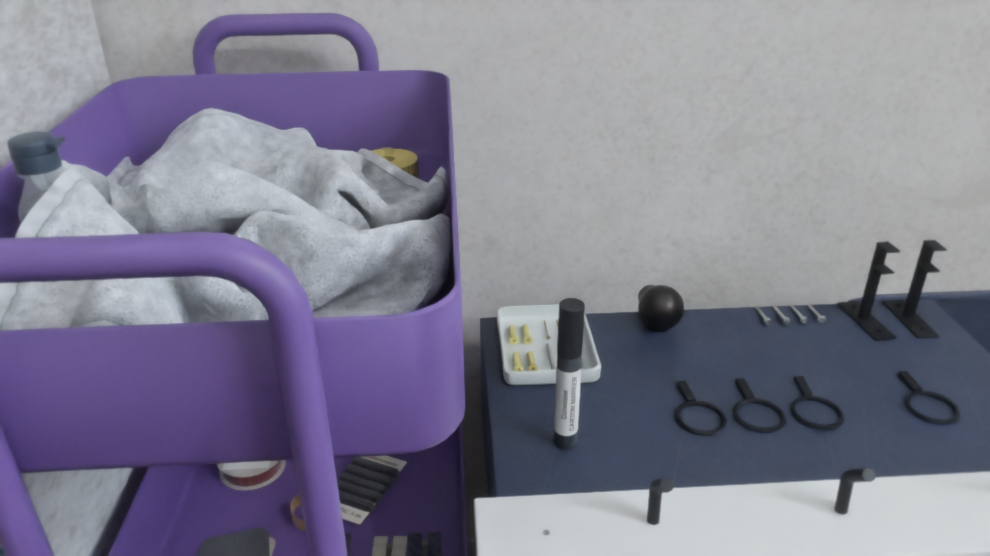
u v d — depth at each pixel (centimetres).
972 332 91.0
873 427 63.6
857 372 70.1
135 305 37.0
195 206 45.2
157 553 70.3
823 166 80.5
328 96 68.3
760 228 83.6
